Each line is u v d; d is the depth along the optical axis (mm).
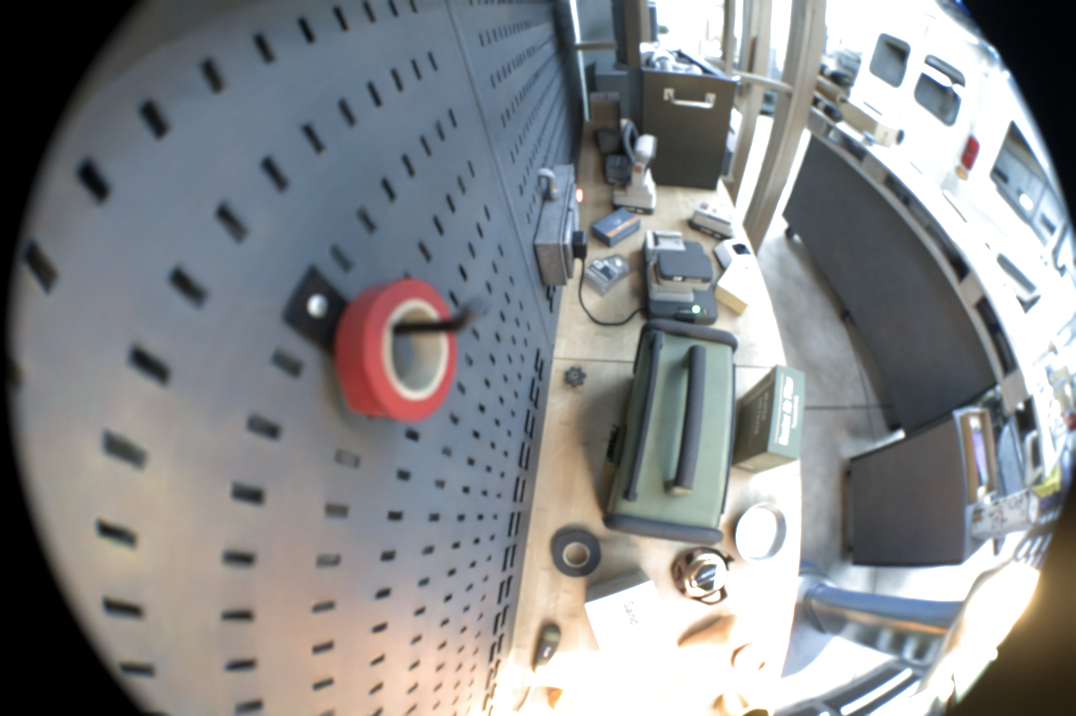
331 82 79
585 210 883
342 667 81
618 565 447
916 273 755
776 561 382
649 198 782
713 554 421
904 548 477
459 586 228
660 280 606
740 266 646
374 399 104
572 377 607
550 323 610
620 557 453
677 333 425
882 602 321
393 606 137
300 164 82
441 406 214
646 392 382
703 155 759
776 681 636
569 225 464
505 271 336
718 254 711
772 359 571
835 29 1368
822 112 817
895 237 841
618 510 334
